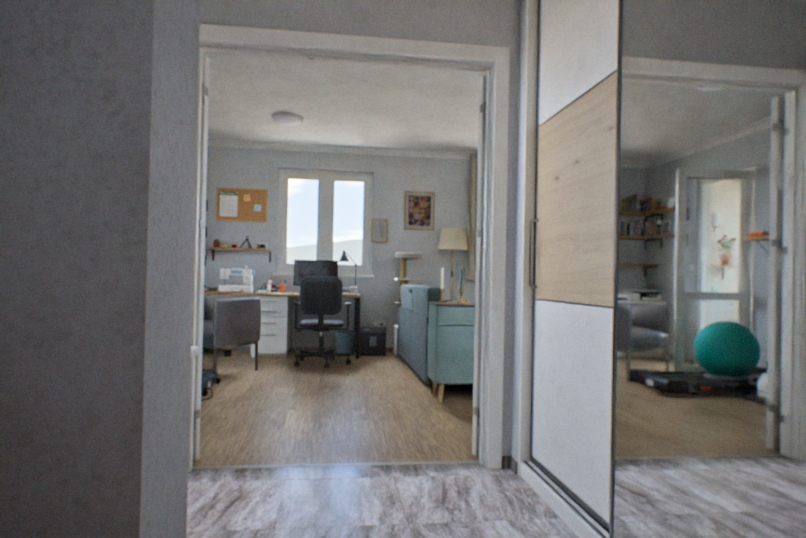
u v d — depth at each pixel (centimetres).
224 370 544.8
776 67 119.7
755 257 124.4
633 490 171.7
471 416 383.2
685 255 149.1
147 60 29.5
